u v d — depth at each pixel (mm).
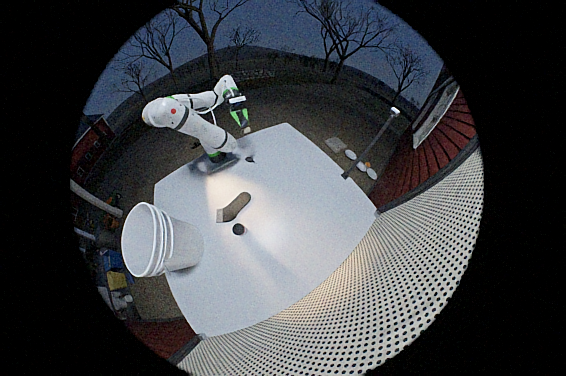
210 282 412
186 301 315
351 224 604
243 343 172
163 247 237
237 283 429
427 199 233
